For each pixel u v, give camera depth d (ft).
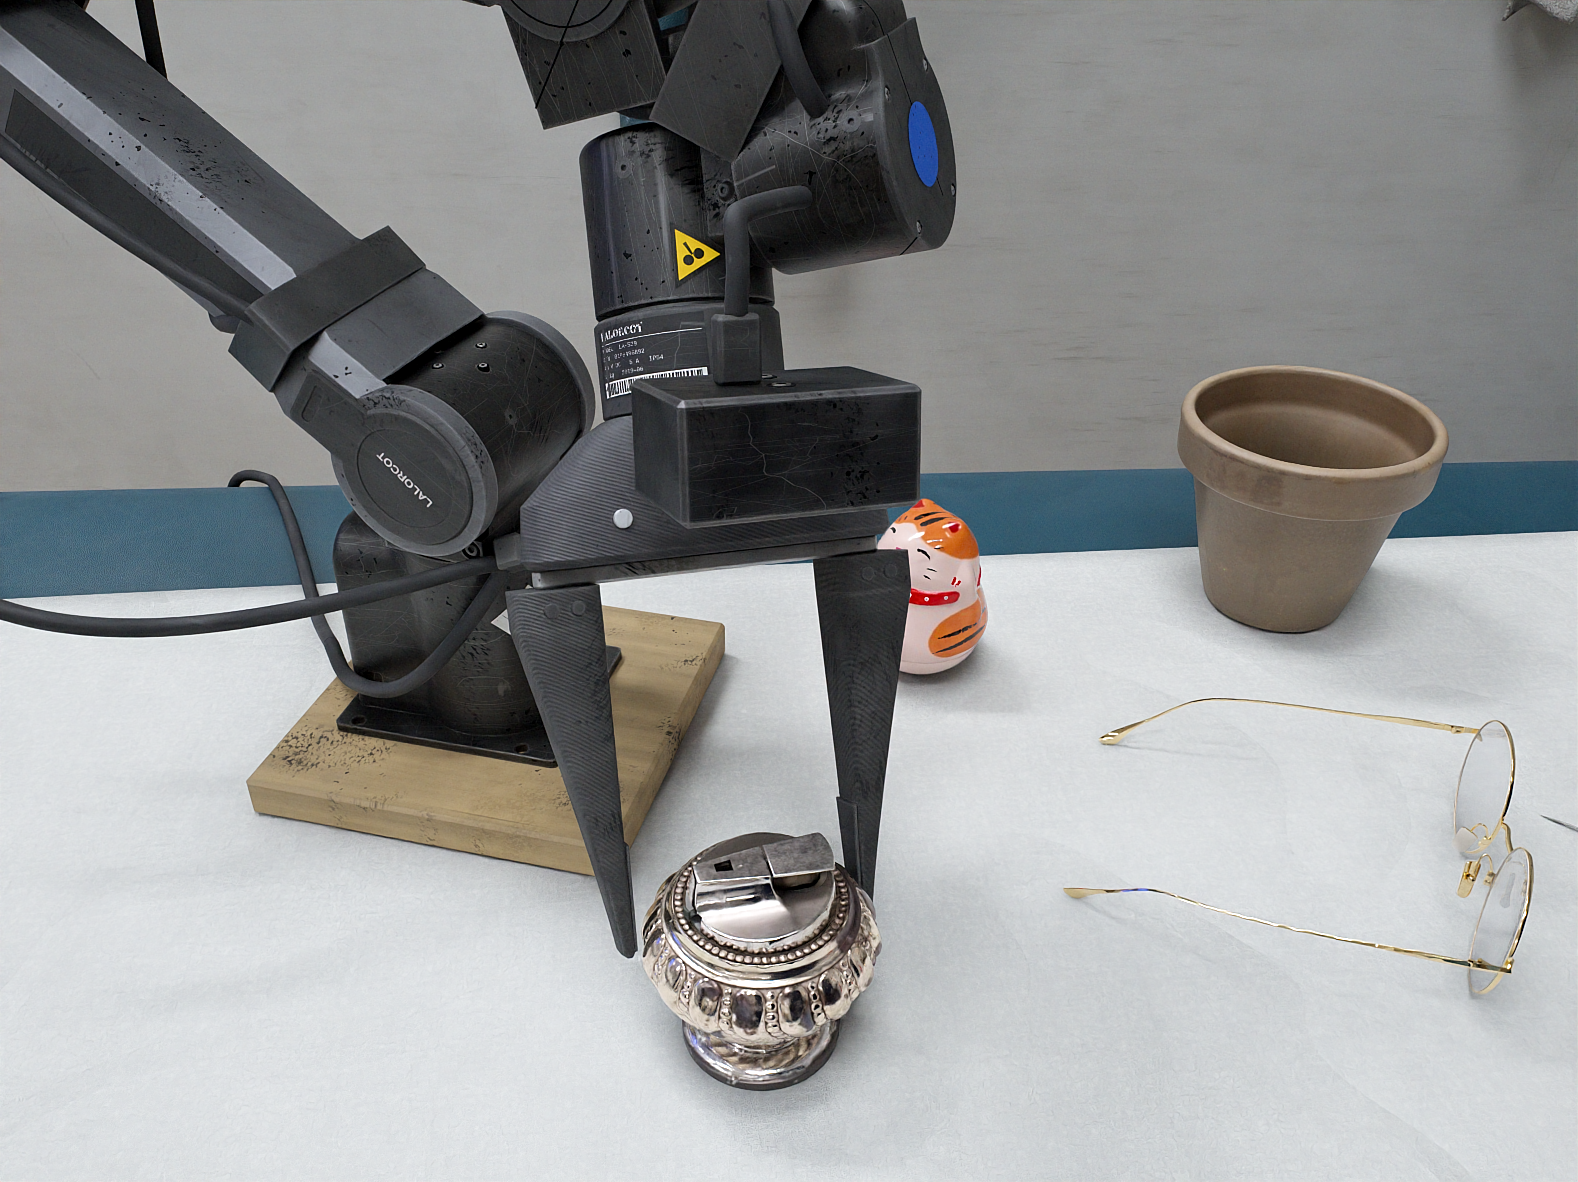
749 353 1.152
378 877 1.651
